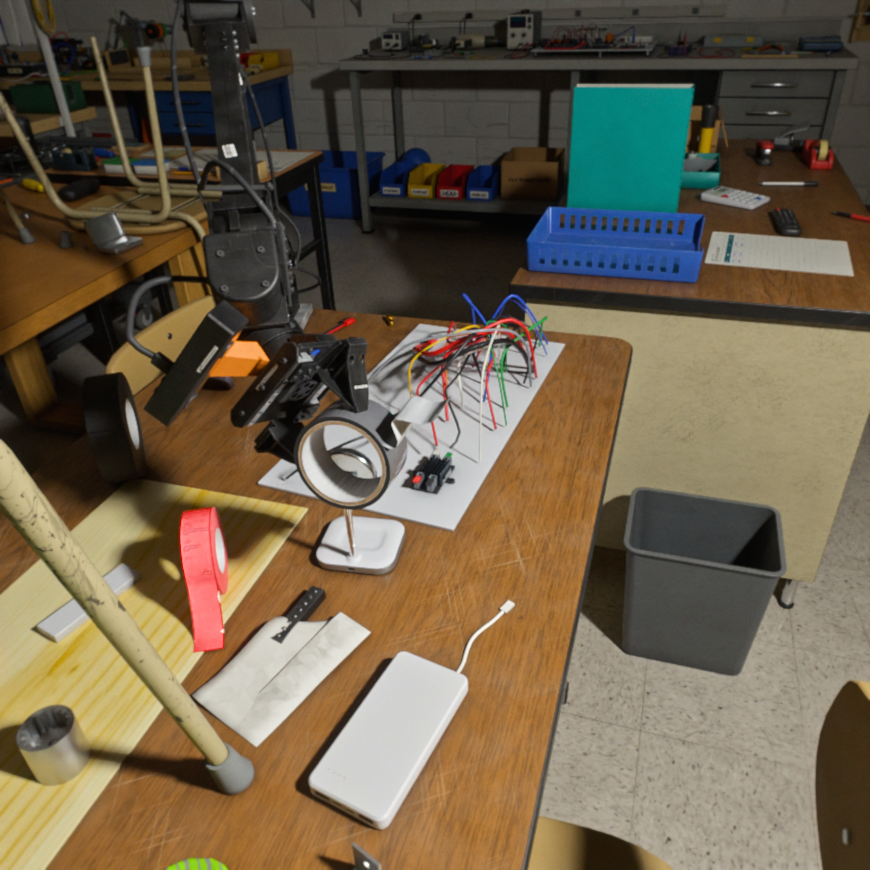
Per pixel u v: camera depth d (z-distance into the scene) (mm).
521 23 3760
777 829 1291
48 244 1846
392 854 549
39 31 3026
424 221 4417
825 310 1327
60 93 3153
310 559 826
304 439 658
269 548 841
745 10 3741
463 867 539
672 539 1641
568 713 1505
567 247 1482
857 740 602
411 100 4473
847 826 598
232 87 828
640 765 1402
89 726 649
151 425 1085
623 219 1664
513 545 834
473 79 4302
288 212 4687
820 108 3270
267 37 4532
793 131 2330
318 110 4676
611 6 3906
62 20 4877
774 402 1467
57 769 594
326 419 643
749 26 3750
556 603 756
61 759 592
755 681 1554
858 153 3919
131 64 4867
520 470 956
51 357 2671
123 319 3319
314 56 4507
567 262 1562
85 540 865
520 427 1044
